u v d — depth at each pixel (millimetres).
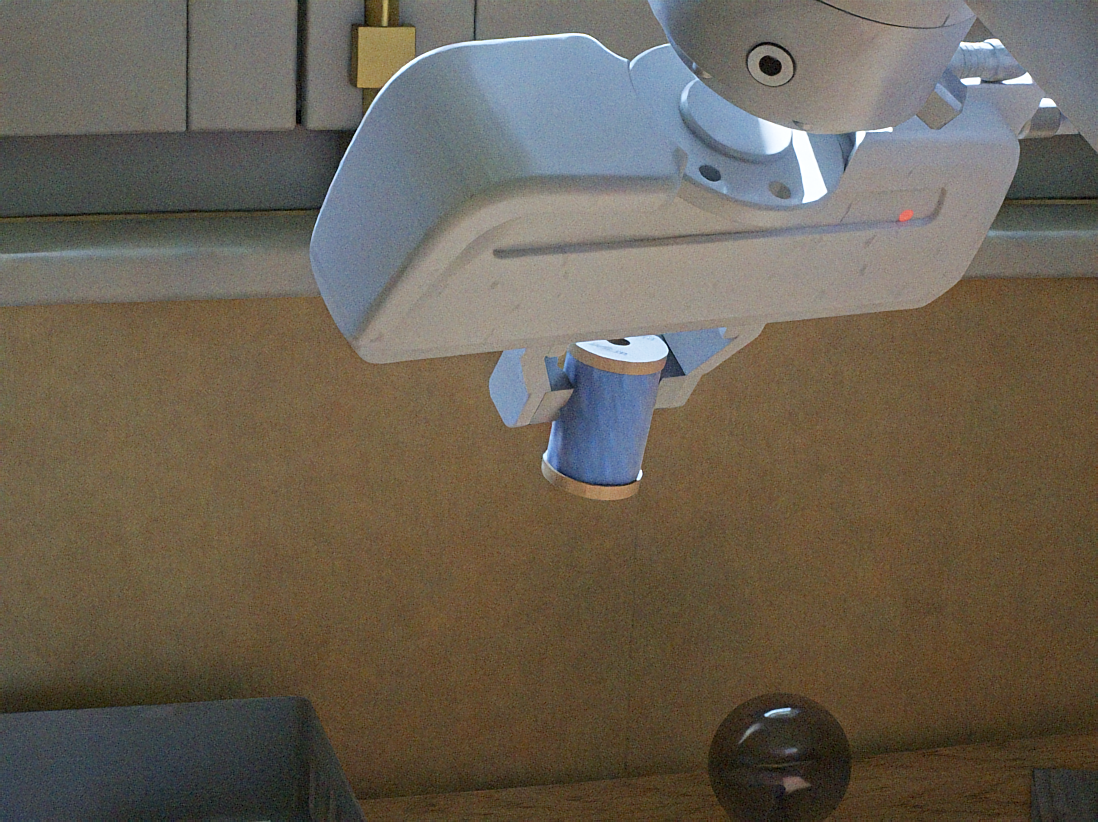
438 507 1125
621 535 1154
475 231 547
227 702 1078
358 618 1128
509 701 1161
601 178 551
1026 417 1200
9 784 1058
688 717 1191
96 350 1060
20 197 1033
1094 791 1145
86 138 1035
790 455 1168
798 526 1180
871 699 1218
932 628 1217
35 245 980
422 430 1112
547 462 667
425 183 549
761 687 1198
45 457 1066
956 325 1175
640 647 1173
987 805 1140
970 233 655
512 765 1171
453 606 1140
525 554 1143
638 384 649
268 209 1067
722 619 1182
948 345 1176
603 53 584
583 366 649
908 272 658
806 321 1152
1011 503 1210
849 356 1163
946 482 1196
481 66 563
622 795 1145
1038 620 1234
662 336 678
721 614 1181
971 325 1177
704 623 1179
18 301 965
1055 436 1207
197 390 1078
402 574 1129
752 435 1160
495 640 1151
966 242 658
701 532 1166
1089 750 1210
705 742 1198
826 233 624
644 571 1163
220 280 986
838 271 641
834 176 597
